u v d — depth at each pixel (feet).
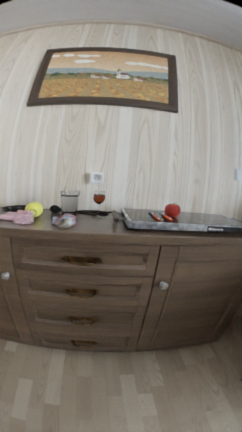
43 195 3.463
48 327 2.584
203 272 2.500
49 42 2.488
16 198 3.439
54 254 2.304
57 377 2.190
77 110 3.103
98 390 1.988
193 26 2.084
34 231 2.129
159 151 3.391
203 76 2.964
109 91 2.975
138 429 0.992
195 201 3.658
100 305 2.500
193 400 1.601
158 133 3.303
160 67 2.840
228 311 2.725
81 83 2.888
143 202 3.606
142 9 1.603
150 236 2.225
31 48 2.499
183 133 3.320
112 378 2.320
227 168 3.529
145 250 2.330
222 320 2.787
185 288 2.546
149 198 3.594
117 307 2.524
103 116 3.168
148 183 3.526
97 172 3.426
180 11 1.434
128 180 3.493
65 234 2.158
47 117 3.096
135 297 2.509
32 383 1.900
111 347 2.794
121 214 3.132
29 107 3.003
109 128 3.236
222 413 1.036
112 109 3.139
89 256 2.334
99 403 1.661
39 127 3.137
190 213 3.233
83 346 2.758
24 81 2.807
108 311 2.536
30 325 2.562
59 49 2.528
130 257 2.368
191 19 1.736
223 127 3.307
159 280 2.449
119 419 1.272
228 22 1.326
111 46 2.668
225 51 2.675
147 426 1.060
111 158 3.379
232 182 3.606
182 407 1.464
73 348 2.747
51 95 2.917
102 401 1.716
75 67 2.759
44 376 2.151
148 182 3.521
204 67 2.885
